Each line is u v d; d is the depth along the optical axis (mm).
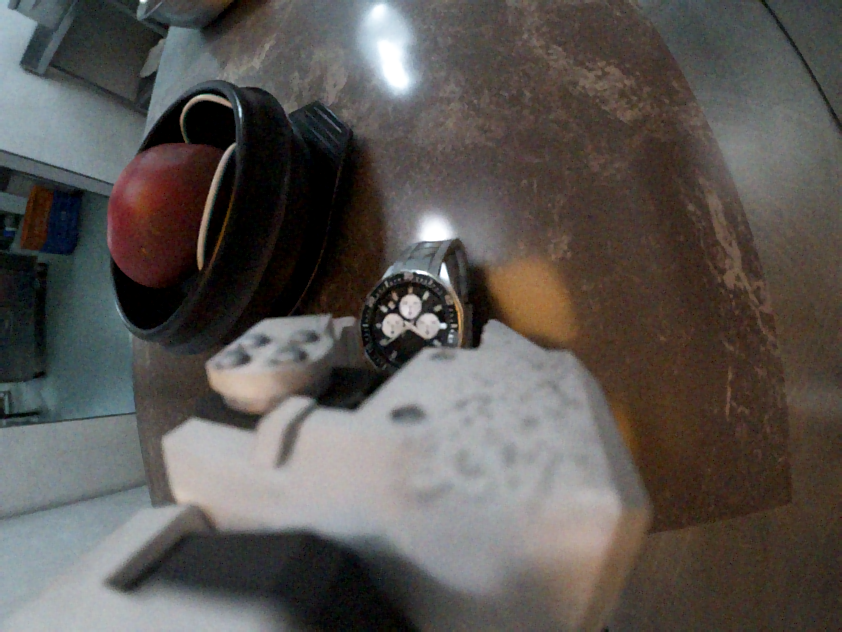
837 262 116
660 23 155
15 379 2548
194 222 140
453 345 130
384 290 143
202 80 335
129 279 213
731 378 136
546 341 175
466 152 198
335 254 228
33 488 948
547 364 55
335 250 229
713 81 144
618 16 164
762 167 134
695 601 130
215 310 167
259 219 160
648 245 157
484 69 197
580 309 169
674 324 150
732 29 137
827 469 111
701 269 146
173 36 411
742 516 127
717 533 131
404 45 222
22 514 871
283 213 166
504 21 193
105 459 1298
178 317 158
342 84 241
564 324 172
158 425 311
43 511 938
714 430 138
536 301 178
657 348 153
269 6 300
